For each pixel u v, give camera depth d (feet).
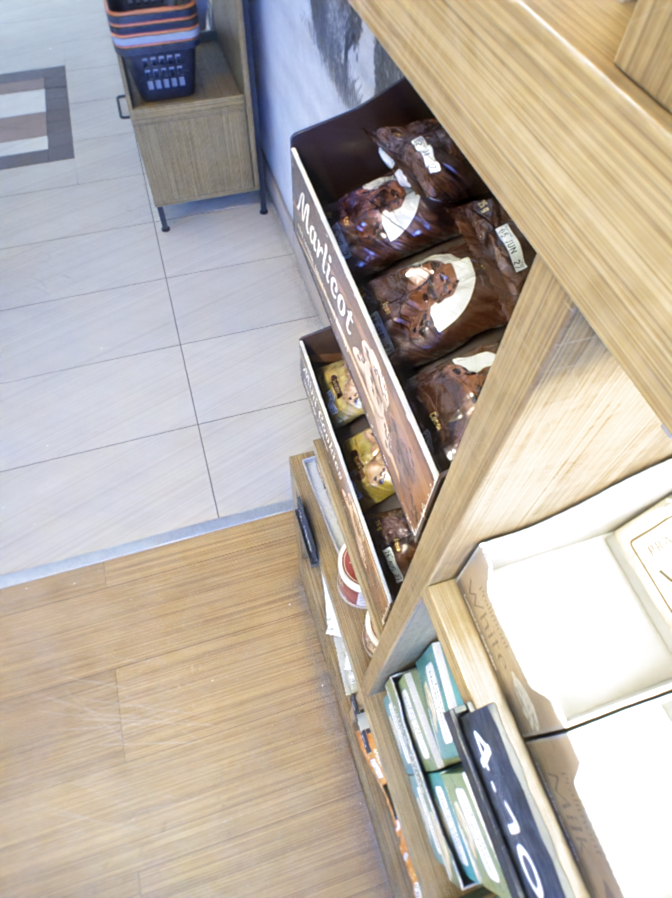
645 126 0.312
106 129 7.724
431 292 1.214
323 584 3.831
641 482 0.859
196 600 4.340
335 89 3.772
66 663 4.072
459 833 1.614
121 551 4.523
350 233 1.363
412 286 1.244
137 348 5.657
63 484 4.837
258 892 3.402
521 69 0.402
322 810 3.637
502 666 0.918
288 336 5.787
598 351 0.501
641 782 0.864
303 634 4.225
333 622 3.559
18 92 8.217
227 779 3.716
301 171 1.327
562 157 0.384
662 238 0.321
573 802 0.780
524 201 0.439
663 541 0.958
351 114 1.350
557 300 0.451
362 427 1.976
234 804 3.642
